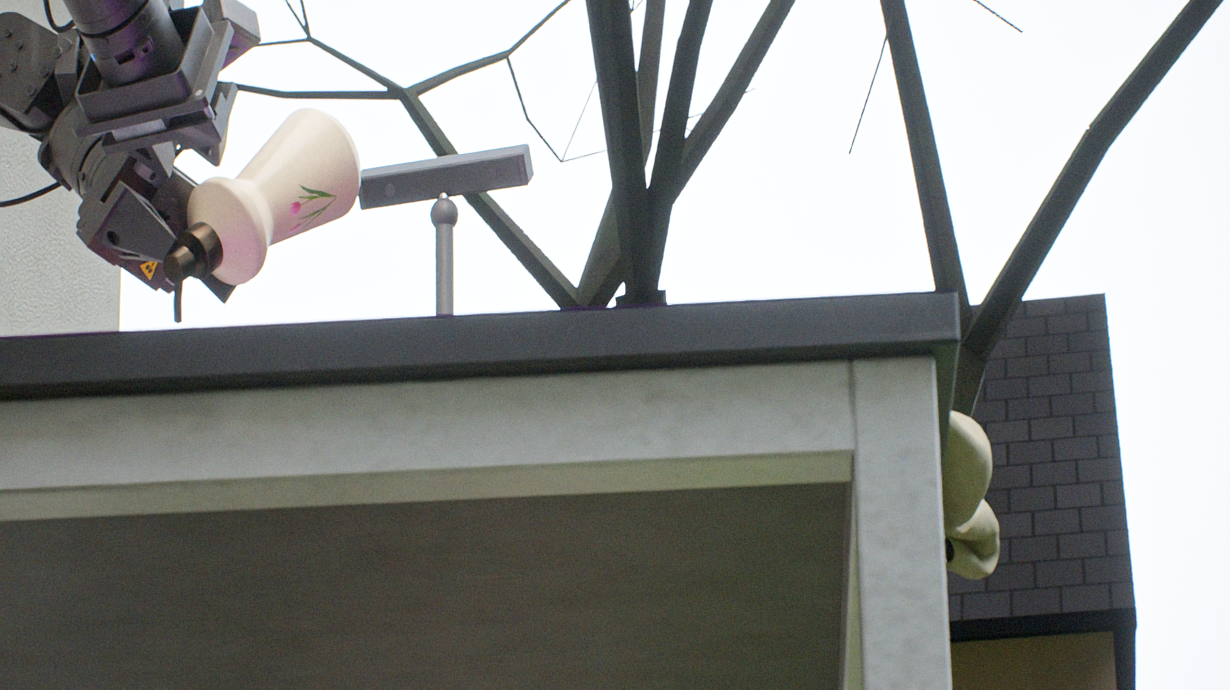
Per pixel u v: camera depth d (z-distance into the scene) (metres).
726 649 1.592
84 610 1.495
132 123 2.017
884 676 1.169
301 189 2.130
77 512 1.235
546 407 1.207
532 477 1.210
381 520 1.378
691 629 1.556
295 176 2.129
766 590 1.496
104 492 1.213
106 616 1.506
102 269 4.783
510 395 1.209
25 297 4.276
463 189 2.813
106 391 1.217
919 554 1.182
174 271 2.068
